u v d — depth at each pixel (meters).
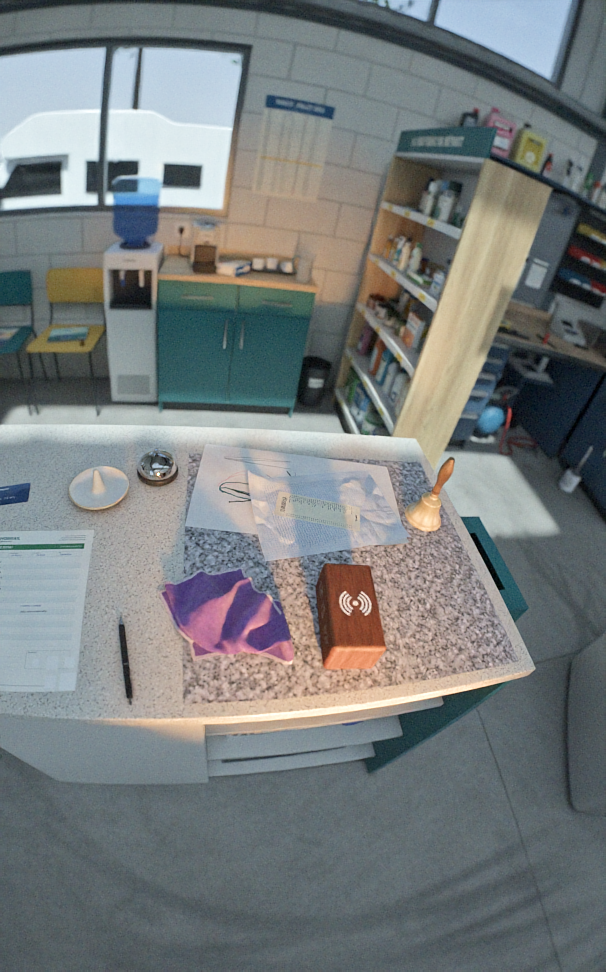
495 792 1.234
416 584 0.733
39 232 1.977
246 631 0.577
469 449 2.911
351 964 0.780
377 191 2.180
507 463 2.883
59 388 2.584
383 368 2.272
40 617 0.548
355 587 0.617
